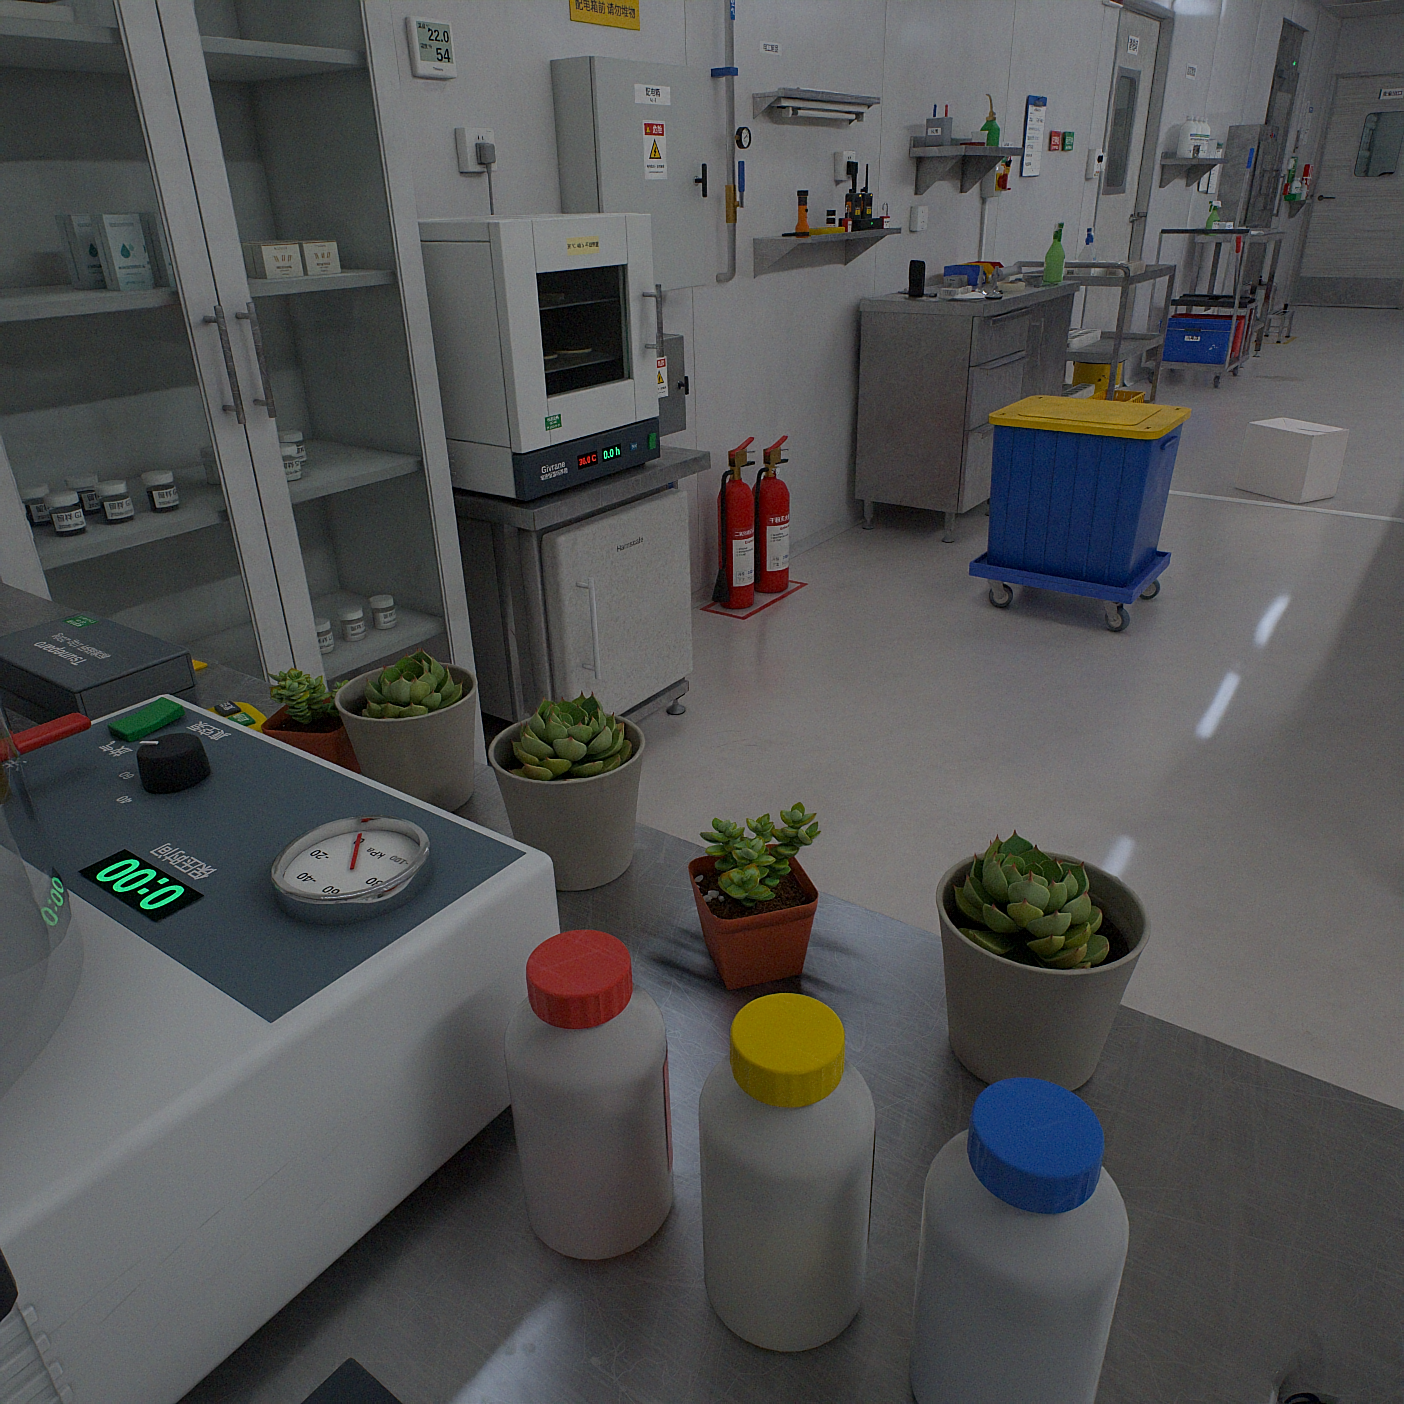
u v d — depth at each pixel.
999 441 3.161
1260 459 4.476
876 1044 0.507
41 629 0.875
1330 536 3.969
